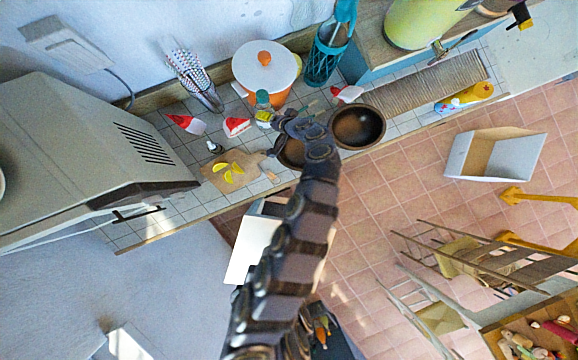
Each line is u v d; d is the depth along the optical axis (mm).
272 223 570
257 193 578
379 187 1555
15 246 316
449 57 572
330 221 170
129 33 309
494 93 599
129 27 300
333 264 1614
